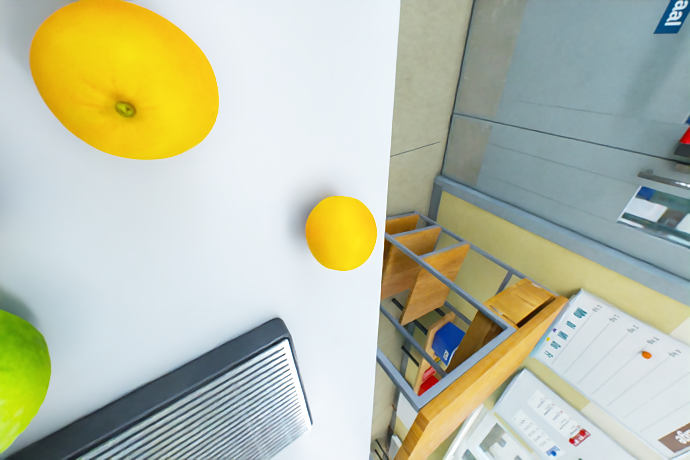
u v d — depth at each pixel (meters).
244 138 0.190
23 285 0.159
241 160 0.196
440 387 0.775
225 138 0.183
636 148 1.051
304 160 0.225
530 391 1.809
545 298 1.242
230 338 0.273
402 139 1.537
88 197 0.156
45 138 0.136
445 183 1.826
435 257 1.415
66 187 0.149
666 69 0.926
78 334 0.189
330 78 0.204
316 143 0.224
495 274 1.743
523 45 1.244
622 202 1.139
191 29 0.147
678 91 0.920
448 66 1.473
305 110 0.205
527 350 1.315
